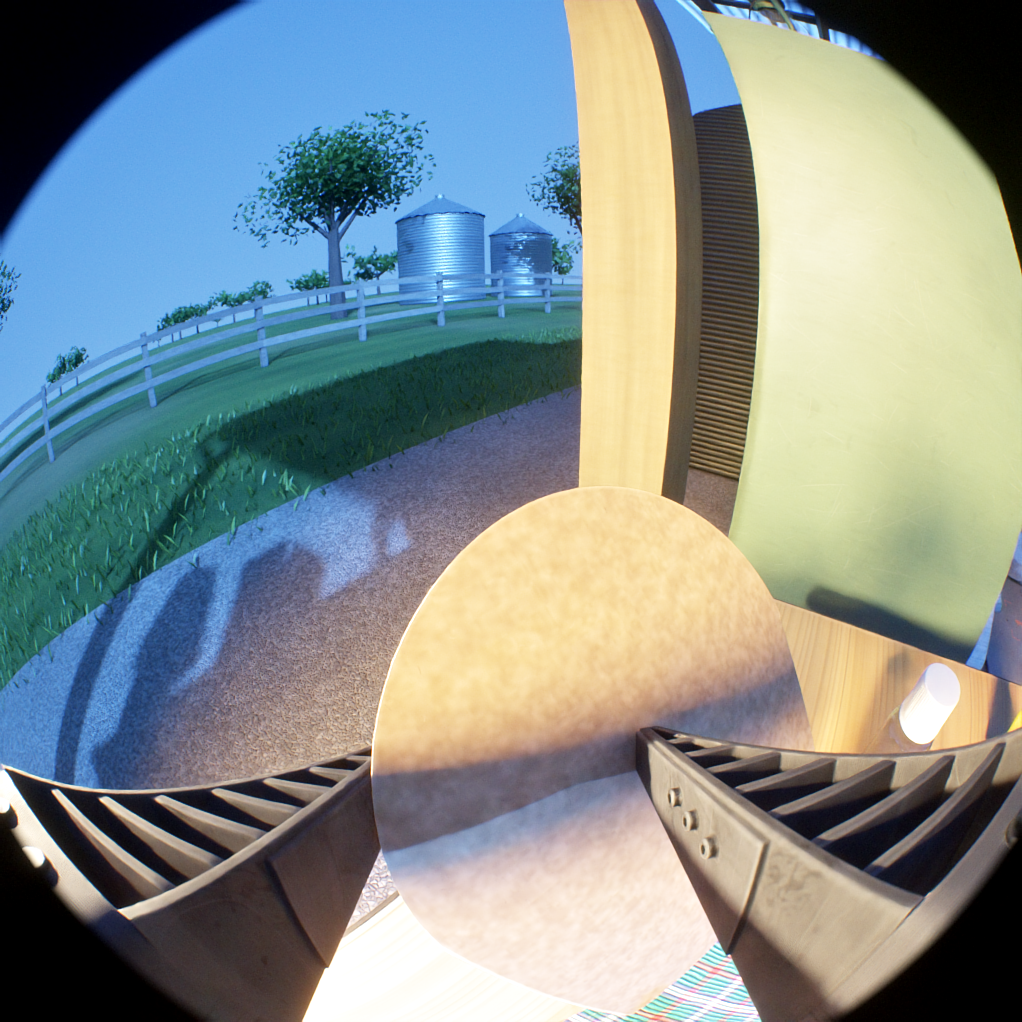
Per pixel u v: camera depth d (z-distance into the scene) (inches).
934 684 4.97
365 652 51.48
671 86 9.76
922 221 8.65
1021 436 8.78
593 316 15.64
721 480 91.77
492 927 2.51
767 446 19.21
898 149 6.40
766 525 20.71
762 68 8.53
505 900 2.67
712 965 3.95
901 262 11.02
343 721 42.40
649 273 13.68
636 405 16.19
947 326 10.67
